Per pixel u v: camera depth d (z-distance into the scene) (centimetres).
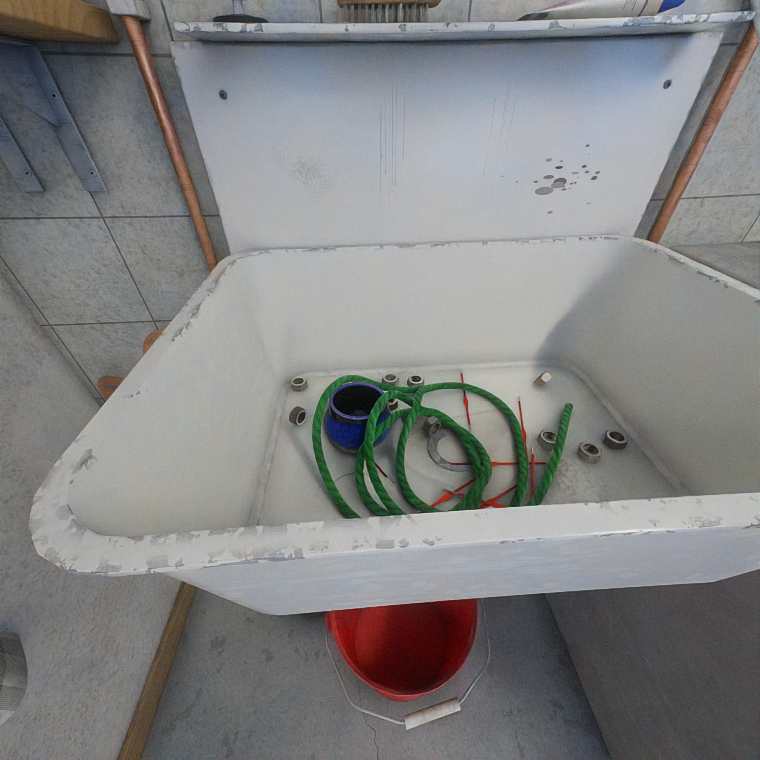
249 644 84.2
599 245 50.2
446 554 21.1
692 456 39.2
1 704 32.5
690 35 37.8
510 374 57.0
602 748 70.9
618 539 21.1
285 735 72.5
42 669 52.3
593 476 41.6
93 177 42.3
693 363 39.7
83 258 48.3
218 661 81.9
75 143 40.2
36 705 51.3
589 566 25.6
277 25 30.4
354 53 36.4
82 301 52.0
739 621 42.9
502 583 27.9
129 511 22.1
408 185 44.3
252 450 40.8
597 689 71.4
